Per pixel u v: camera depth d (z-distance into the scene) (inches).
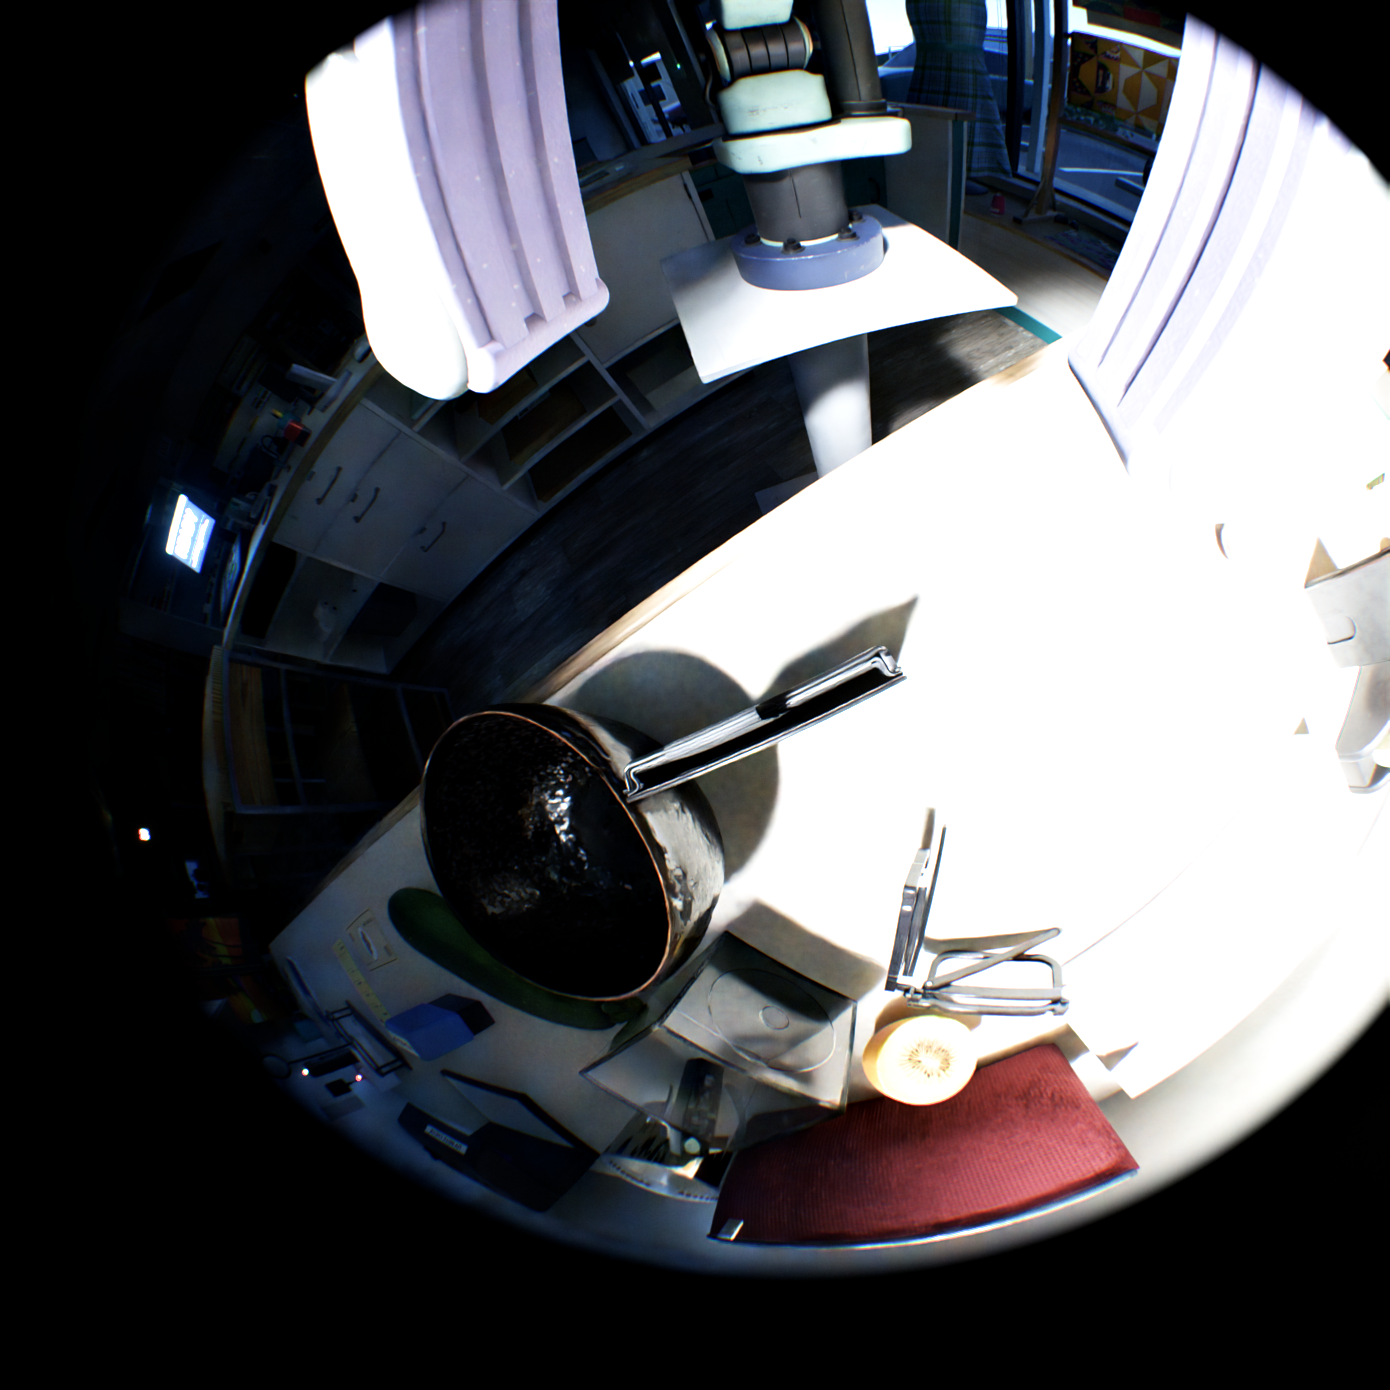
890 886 5.60
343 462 24.57
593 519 53.24
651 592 48.34
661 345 56.06
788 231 11.90
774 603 7.32
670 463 53.39
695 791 5.13
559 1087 4.15
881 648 3.39
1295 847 2.79
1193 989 2.44
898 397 50.26
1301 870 2.49
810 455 49.79
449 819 4.60
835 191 10.28
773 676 6.97
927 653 6.62
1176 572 5.97
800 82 5.38
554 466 50.39
